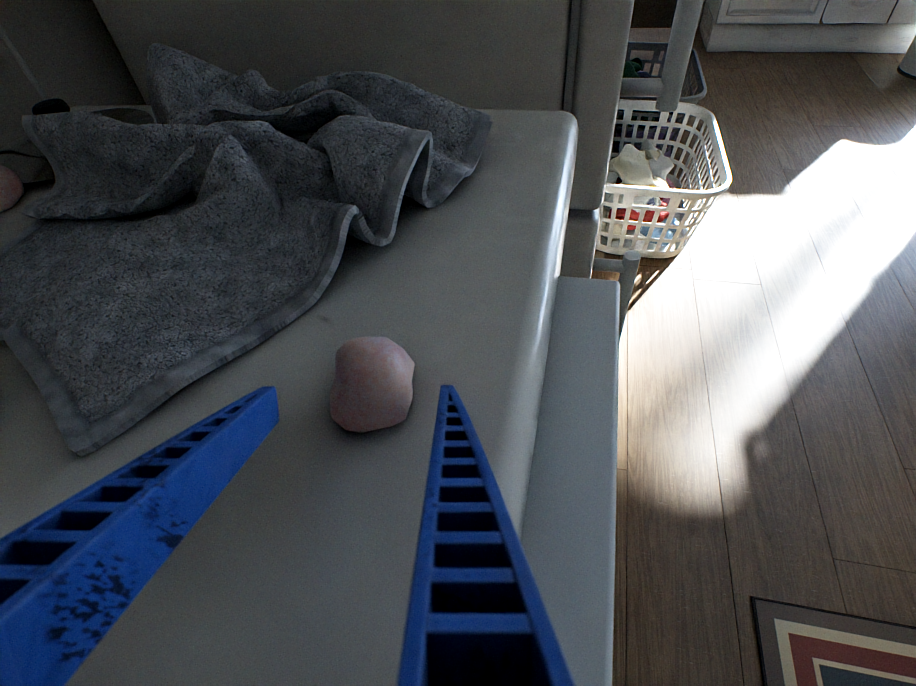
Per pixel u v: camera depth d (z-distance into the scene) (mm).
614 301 258
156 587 160
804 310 1362
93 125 286
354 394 179
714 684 813
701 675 823
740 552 950
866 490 1011
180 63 327
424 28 463
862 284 1413
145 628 152
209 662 145
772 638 845
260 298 247
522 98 491
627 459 1102
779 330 1320
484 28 452
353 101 307
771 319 1349
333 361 222
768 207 1698
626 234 1641
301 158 283
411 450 188
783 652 830
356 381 179
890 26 2451
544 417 213
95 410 207
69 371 219
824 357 1248
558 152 337
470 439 125
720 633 862
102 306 234
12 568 78
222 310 242
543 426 210
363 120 278
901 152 1876
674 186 1701
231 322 237
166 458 116
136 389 209
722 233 1620
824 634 842
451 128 316
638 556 960
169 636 150
